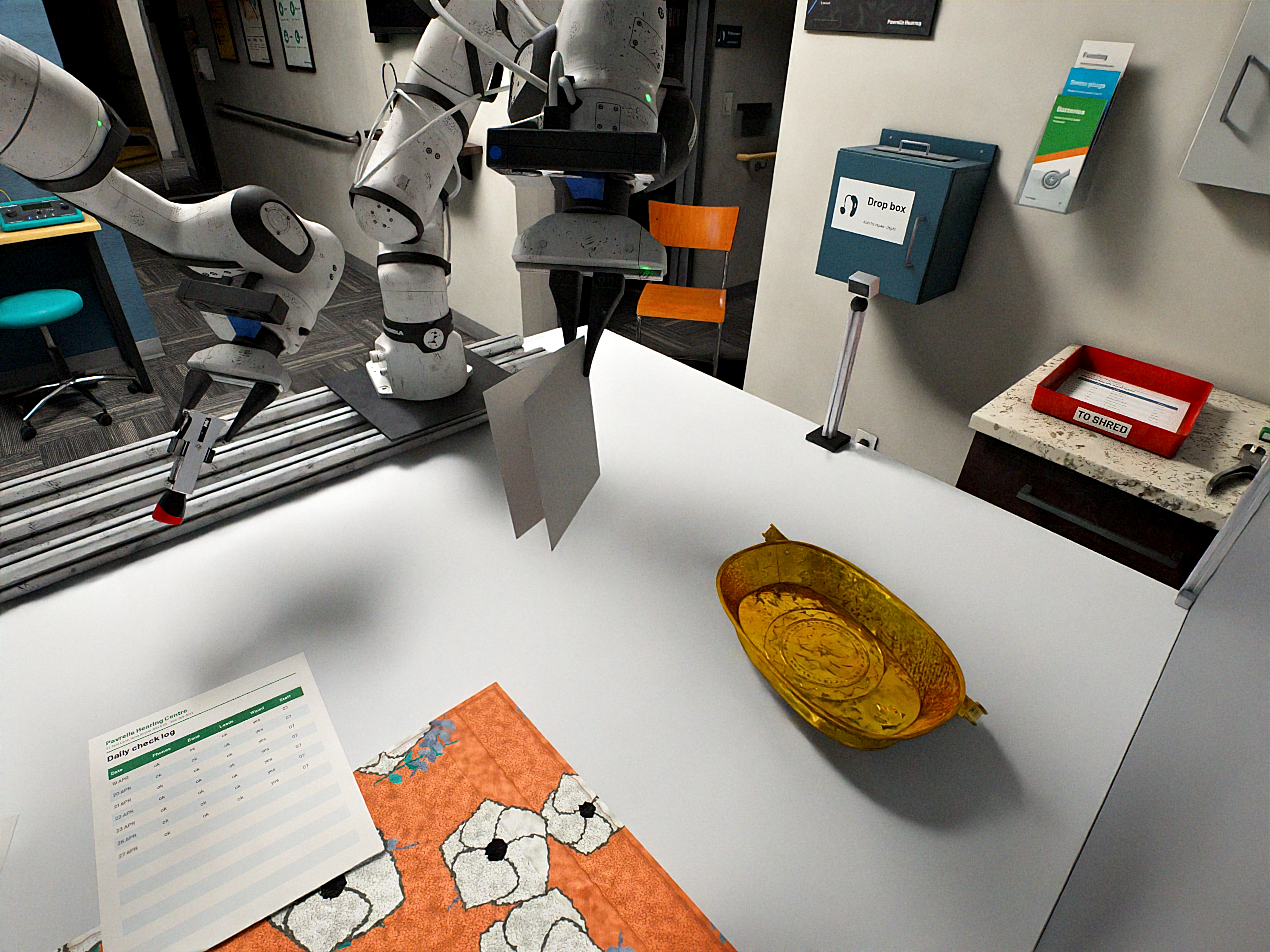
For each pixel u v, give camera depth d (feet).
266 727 2.211
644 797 2.080
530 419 1.513
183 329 12.110
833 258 5.588
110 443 8.786
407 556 2.979
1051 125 4.410
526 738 2.223
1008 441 3.886
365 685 2.388
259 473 3.248
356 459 3.522
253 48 15.252
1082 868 1.804
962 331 5.688
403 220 3.158
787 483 3.588
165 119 26.577
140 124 28.241
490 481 3.494
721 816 2.036
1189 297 4.430
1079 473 3.711
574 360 1.694
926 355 6.009
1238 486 3.423
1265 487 2.554
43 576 2.692
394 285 3.557
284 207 2.677
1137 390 4.343
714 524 3.264
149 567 2.843
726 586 2.674
